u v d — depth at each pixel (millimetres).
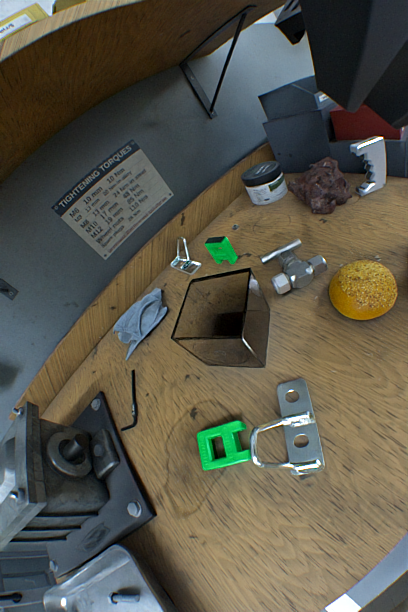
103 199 345
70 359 399
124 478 200
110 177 334
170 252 447
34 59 73
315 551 88
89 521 177
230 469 167
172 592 99
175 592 99
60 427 229
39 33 54
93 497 172
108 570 122
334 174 261
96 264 390
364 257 217
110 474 211
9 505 114
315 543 93
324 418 154
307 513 112
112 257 405
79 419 303
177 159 392
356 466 116
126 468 208
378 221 231
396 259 190
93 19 68
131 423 258
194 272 386
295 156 386
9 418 343
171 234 431
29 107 128
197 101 349
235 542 120
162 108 322
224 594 87
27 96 110
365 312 167
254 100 415
